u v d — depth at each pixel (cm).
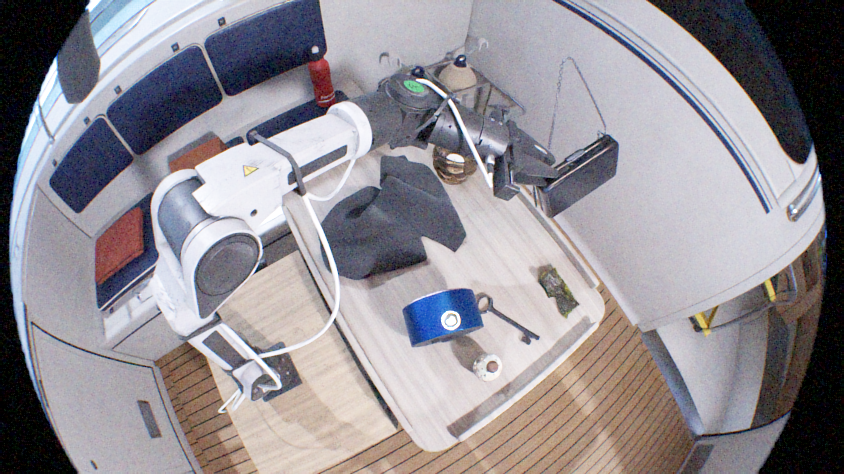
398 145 34.3
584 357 112.4
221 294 19.2
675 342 114.8
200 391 97.7
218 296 19.0
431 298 39.4
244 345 24.3
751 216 50.0
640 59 63.8
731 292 64.6
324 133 23.9
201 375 100.8
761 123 32.9
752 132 38.2
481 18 110.1
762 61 18.7
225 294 19.7
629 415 100.4
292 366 49.5
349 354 51.7
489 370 40.3
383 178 58.7
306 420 46.1
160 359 101.0
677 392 103.0
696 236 74.8
